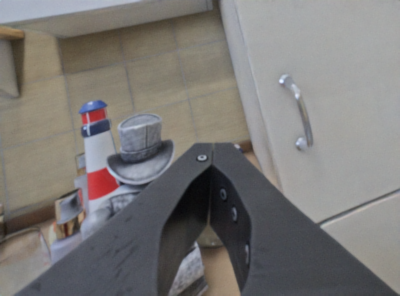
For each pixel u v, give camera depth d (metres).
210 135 0.621
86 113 0.385
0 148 0.540
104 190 0.370
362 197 0.318
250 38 0.320
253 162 0.542
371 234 0.314
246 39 0.319
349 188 0.317
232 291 0.246
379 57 0.352
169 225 0.062
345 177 0.318
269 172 0.385
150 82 0.613
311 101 0.324
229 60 0.658
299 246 0.054
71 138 0.565
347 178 0.318
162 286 0.061
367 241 0.311
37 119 0.558
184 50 0.639
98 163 0.375
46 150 0.553
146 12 0.546
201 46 0.649
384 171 0.329
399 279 0.312
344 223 0.309
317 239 0.056
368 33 0.354
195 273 0.224
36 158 0.548
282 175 0.303
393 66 0.354
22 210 0.532
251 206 0.066
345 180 0.317
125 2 0.467
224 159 0.093
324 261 0.051
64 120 0.567
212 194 0.088
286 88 0.320
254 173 0.083
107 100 0.589
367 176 0.324
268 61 0.320
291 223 0.061
